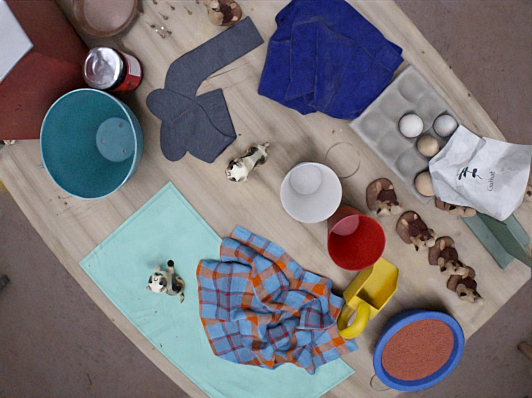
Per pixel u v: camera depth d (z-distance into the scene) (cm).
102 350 144.0
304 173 65.0
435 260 63.4
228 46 66.1
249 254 61.6
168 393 142.8
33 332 144.3
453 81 66.0
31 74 47.1
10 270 146.0
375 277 63.9
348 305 62.2
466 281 61.0
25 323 144.5
